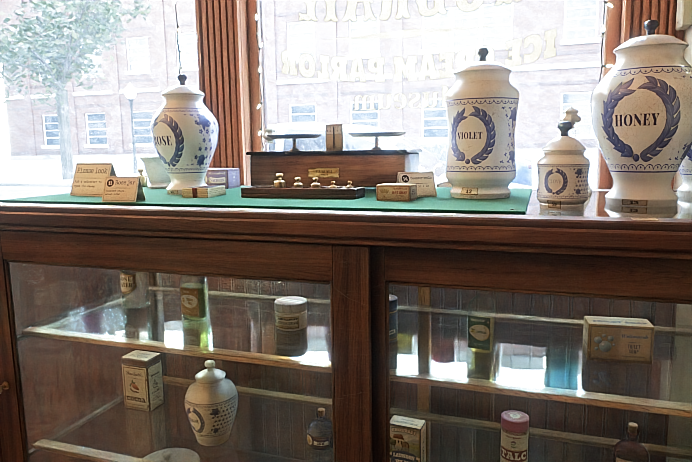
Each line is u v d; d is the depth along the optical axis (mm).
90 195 1295
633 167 961
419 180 1144
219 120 2028
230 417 1302
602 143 995
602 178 1692
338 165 1279
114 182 1150
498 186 1087
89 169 1313
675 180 1567
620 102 934
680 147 933
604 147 995
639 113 918
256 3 1978
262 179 1347
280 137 1336
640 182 966
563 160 905
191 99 1280
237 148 2012
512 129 1083
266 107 2069
